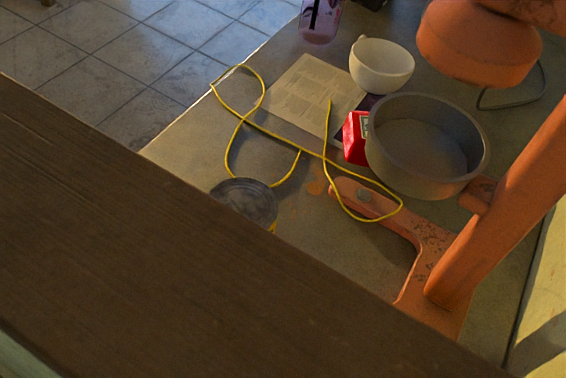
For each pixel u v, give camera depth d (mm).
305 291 297
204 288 290
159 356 262
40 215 307
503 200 404
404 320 293
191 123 697
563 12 266
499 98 829
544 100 842
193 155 659
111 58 2115
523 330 535
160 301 281
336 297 297
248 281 297
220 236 314
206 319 278
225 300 287
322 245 594
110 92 1980
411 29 932
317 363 270
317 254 585
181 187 335
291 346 274
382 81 735
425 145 446
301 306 291
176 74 2103
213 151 668
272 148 686
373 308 296
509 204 403
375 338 284
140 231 309
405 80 749
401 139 450
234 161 662
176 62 2154
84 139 351
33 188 319
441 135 467
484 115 794
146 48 2190
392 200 654
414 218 619
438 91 819
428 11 347
